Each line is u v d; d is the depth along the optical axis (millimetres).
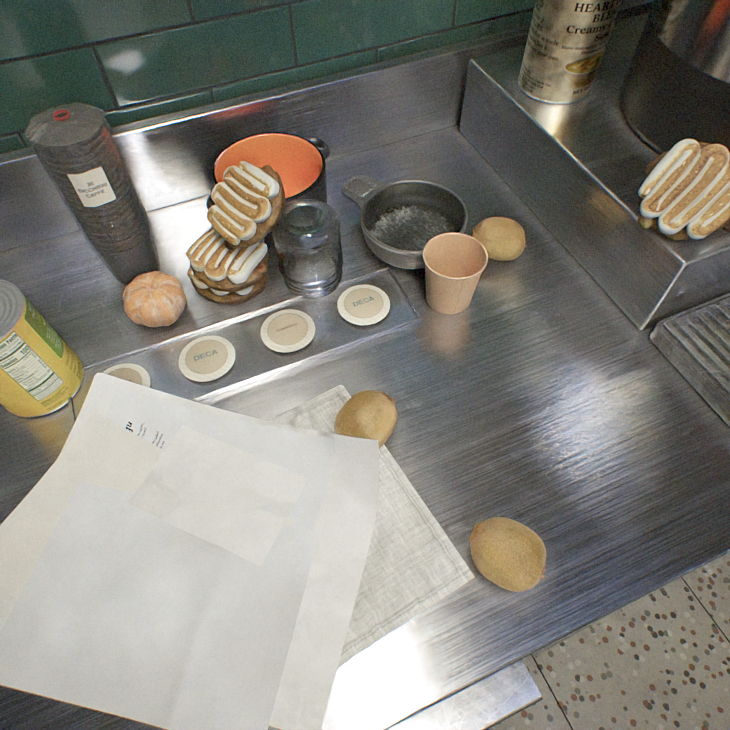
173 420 504
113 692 390
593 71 594
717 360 507
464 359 542
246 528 447
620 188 534
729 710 1145
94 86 569
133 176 627
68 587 428
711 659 1196
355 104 670
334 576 429
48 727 380
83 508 462
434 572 430
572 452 486
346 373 536
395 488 468
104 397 507
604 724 1134
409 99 695
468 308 578
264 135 626
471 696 474
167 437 496
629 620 1240
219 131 627
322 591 423
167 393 514
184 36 566
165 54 572
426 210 646
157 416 505
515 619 412
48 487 473
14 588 429
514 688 477
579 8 536
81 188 485
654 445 489
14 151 573
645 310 539
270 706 382
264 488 468
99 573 433
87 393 524
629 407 510
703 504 459
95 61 552
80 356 552
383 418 462
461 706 470
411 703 384
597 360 539
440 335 559
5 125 564
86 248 636
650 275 518
